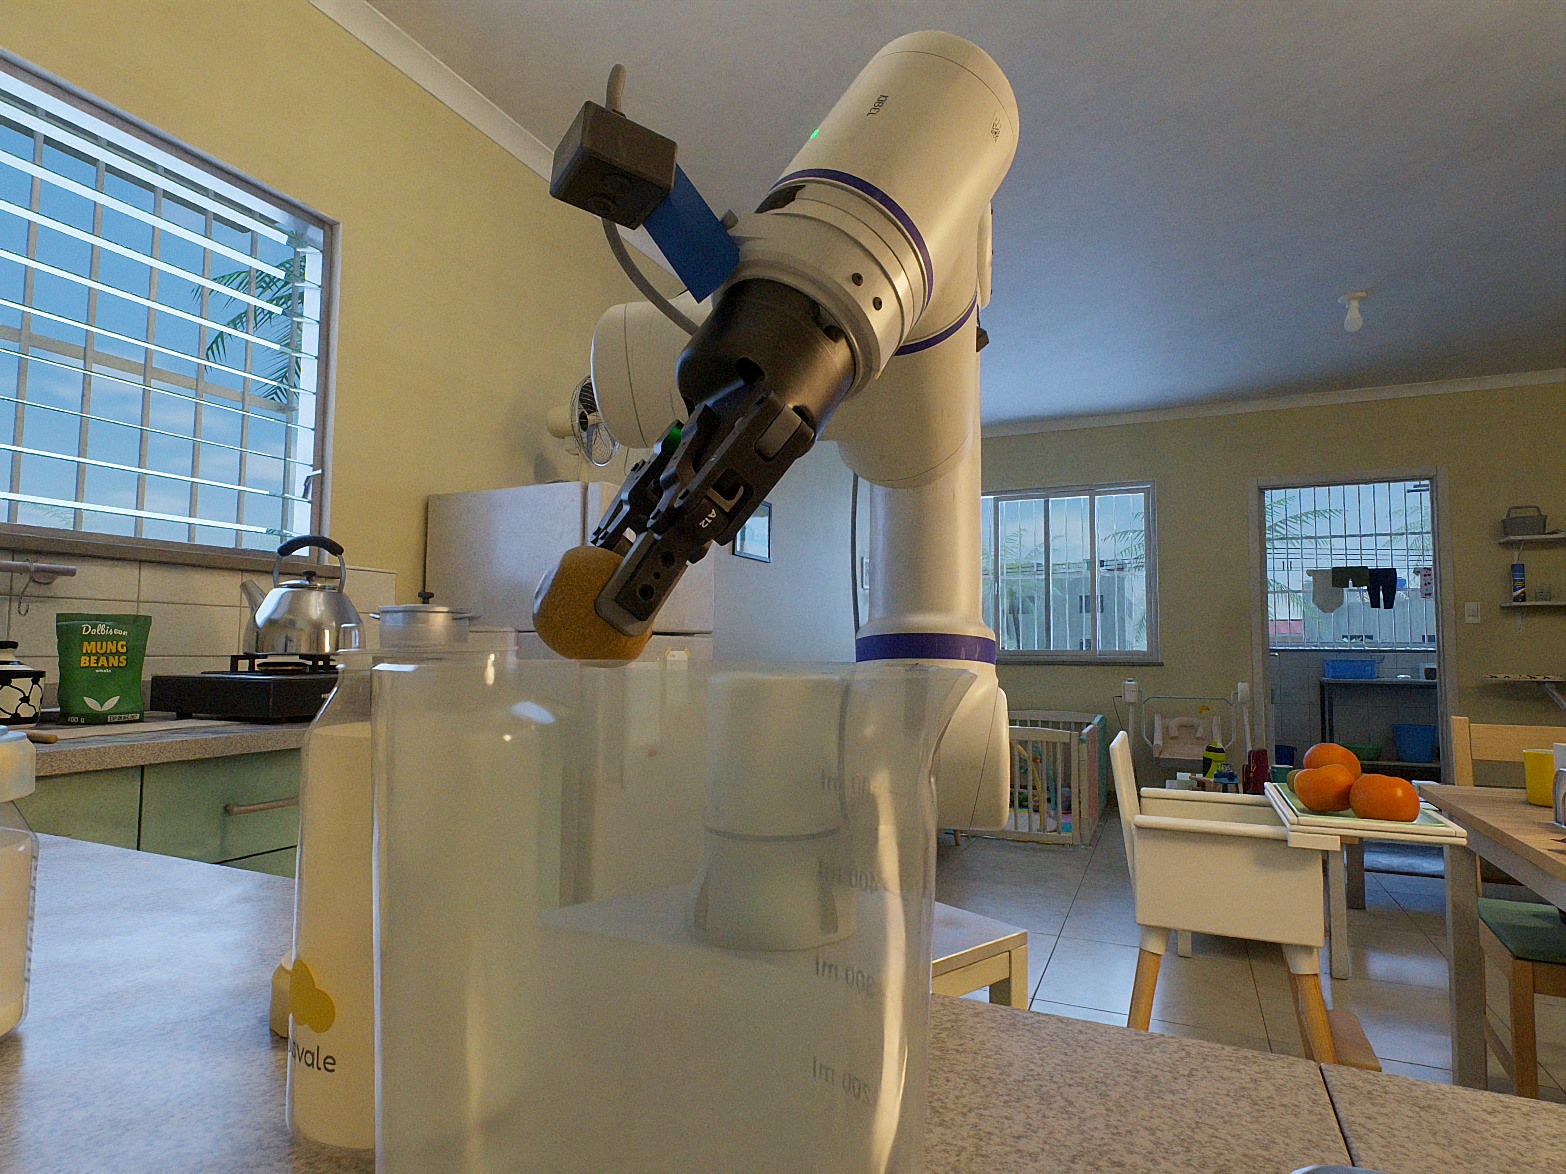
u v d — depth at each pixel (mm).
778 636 4322
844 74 2336
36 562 1499
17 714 1276
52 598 1525
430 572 2256
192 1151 214
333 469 2045
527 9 2106
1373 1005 2427
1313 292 3721
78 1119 228
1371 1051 1393
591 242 2982
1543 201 2958
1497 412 4831
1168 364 4666
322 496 2043
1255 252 3354
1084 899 3451
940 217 414
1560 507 4687
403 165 2251
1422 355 4492
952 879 3740
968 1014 299
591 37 2201
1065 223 3139
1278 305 3863
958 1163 212
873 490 987
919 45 441
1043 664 5765
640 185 361
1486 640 4787
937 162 412
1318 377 4864
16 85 1535
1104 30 2162
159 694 1488
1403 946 2919
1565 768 1321
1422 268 3480
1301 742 6853
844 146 405
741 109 2491
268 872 1308
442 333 2361
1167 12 2099
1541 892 1269
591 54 2264
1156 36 2182
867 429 549
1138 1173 208
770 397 324
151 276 1902
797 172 406
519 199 2653
